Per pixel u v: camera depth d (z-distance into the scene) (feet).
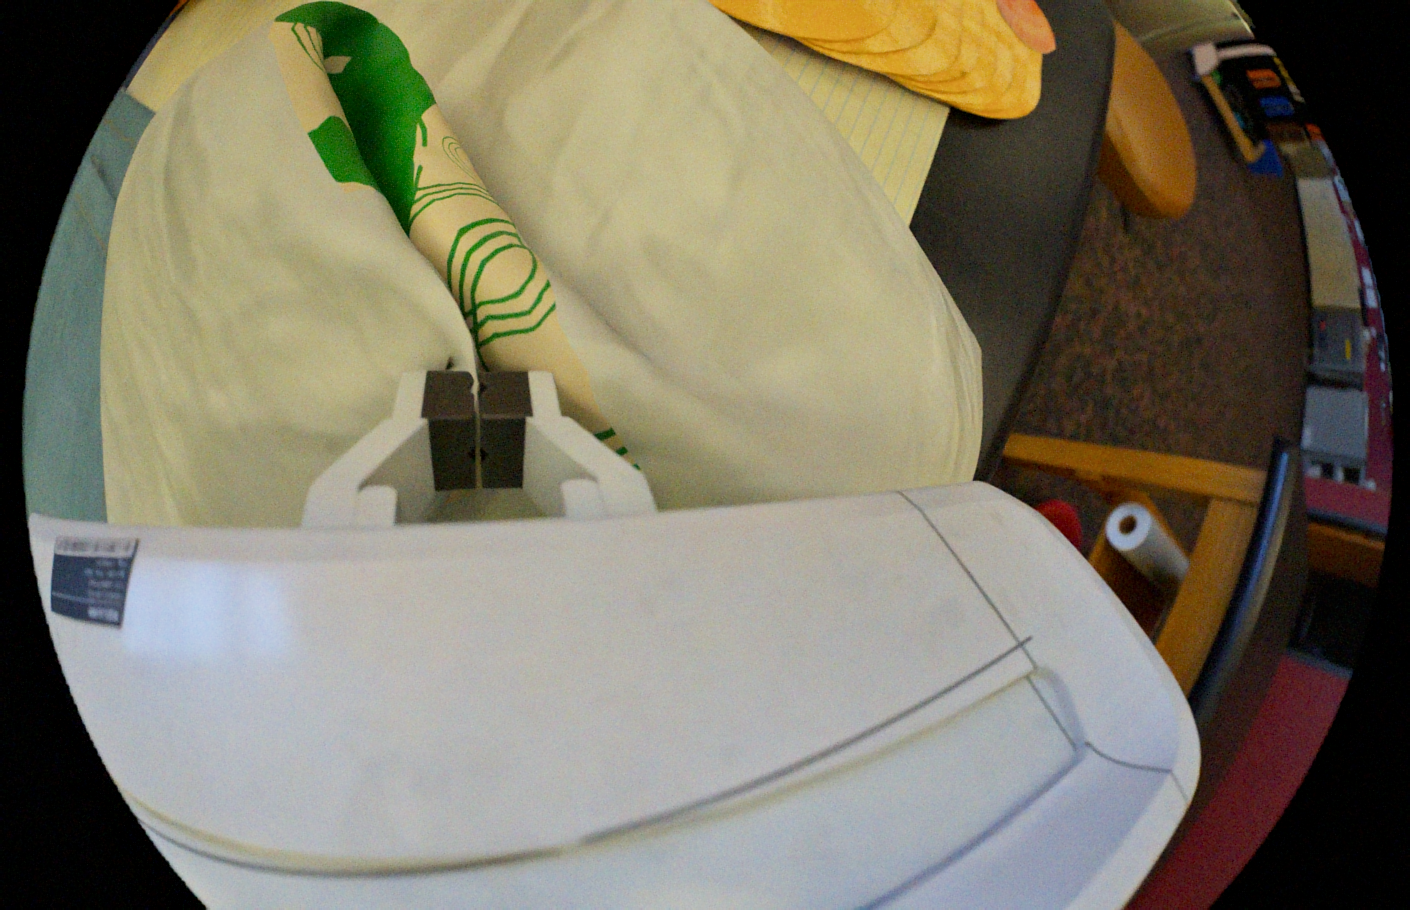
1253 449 5.989
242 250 0.237
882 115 0.662
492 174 0.449
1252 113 4.329
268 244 0.241
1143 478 2.586
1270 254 6.207
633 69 0.401
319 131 0.257
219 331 0.256
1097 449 3.021
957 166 0.707
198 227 0.225
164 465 0.285
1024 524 0.283
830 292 0.462
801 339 0.466
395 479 0.248
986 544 0.263
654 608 0.184
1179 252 4.675
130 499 0.298
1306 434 7.206
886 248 0.494
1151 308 4.487
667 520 0.222
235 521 0.293
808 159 0.458
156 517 0.293
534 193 0.434
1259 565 1.559
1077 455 3.164
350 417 0.313
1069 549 0.266
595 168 0.413
